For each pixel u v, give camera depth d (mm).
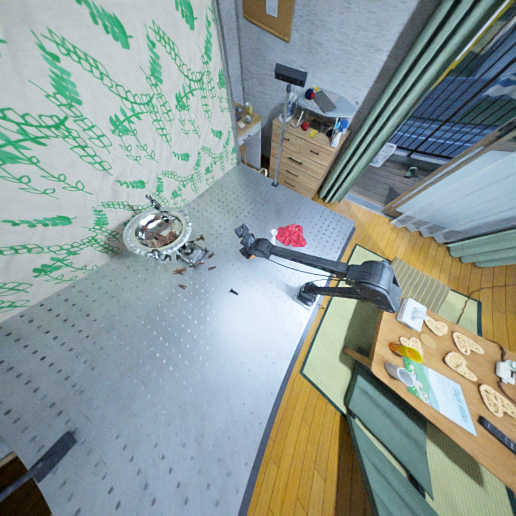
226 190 1205
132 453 624
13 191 598
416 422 1243
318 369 1374
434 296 1598
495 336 1622
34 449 641
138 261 909
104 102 626
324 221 1123
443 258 1946
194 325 777
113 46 607
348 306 1622
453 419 1027
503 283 1849
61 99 574
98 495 602
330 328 1518
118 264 897
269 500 1128
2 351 741
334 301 1635
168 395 673
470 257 1874
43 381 701
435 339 1190
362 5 1299
